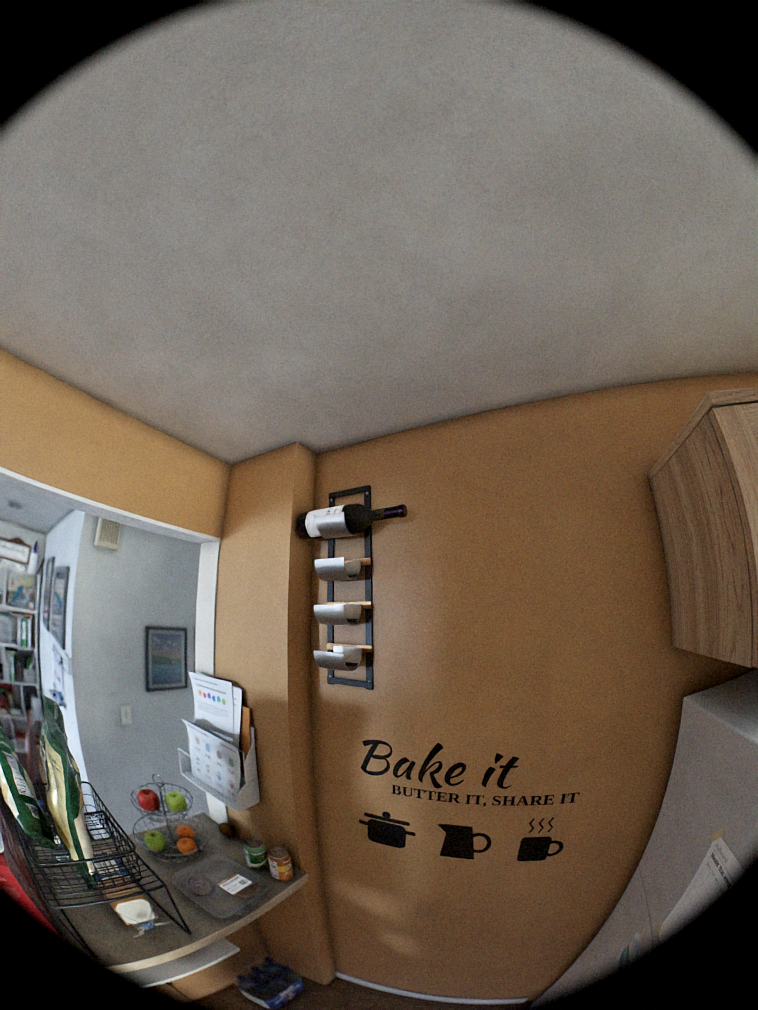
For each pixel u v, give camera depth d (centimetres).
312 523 80.3
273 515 86.7
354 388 68.2
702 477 30.2
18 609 167.4
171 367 56.0
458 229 31.9
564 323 45.5
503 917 27.8
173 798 53.1
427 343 54.7
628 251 27.1
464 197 26.9
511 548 64.3
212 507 94.5
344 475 91.3
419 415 78.5
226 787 58.3
